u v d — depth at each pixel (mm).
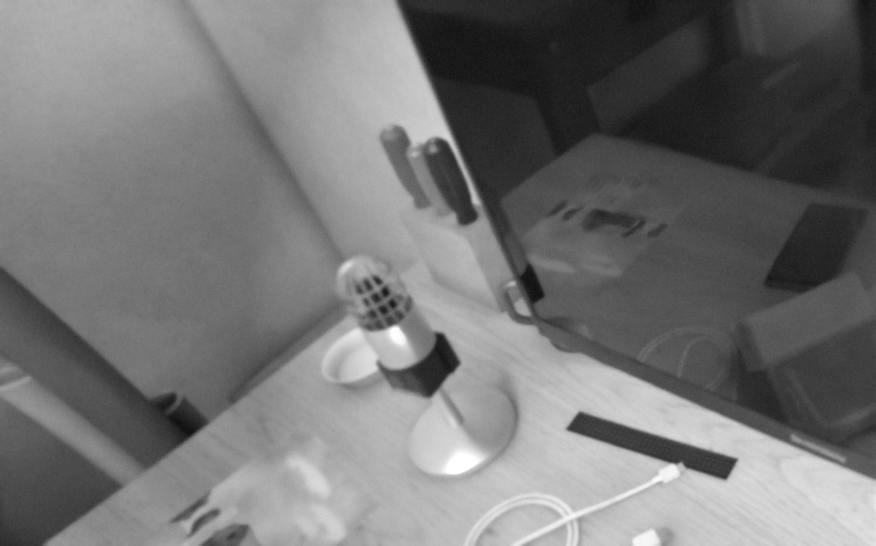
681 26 327
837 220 357
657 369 544
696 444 700
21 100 1037
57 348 753
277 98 1230
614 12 341
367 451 709
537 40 381
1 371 780
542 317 589
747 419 521
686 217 413
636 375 565
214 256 1336
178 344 1315
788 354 448
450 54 428
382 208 1278
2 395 774
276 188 1410
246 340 1431
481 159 485
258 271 1420
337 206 1394
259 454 710
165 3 1157
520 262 549
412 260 1354
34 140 1061
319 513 654
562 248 503
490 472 685
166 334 1292
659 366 539
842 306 395
